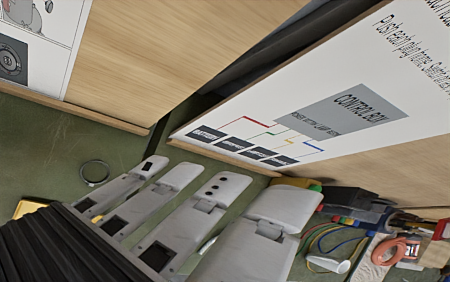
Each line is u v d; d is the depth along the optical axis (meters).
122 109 0.277
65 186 0.308
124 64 0.204
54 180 0.301
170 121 0.332
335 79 0.190
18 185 0.289
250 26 0.155
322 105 0.224
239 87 0.318
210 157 0.368
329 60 0.173
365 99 0.208
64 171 0.302
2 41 0.195
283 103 0.228
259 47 0.226
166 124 0.331
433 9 0.131
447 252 0.688
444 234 0.408
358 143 0.285
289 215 0.052
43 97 0.258
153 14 0.155
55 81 0.240
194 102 0.336
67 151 0.297
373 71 0.177
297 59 0.175
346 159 0.333
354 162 0.339
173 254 0.050
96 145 0.307
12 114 0.266
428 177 0.358
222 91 0.338
